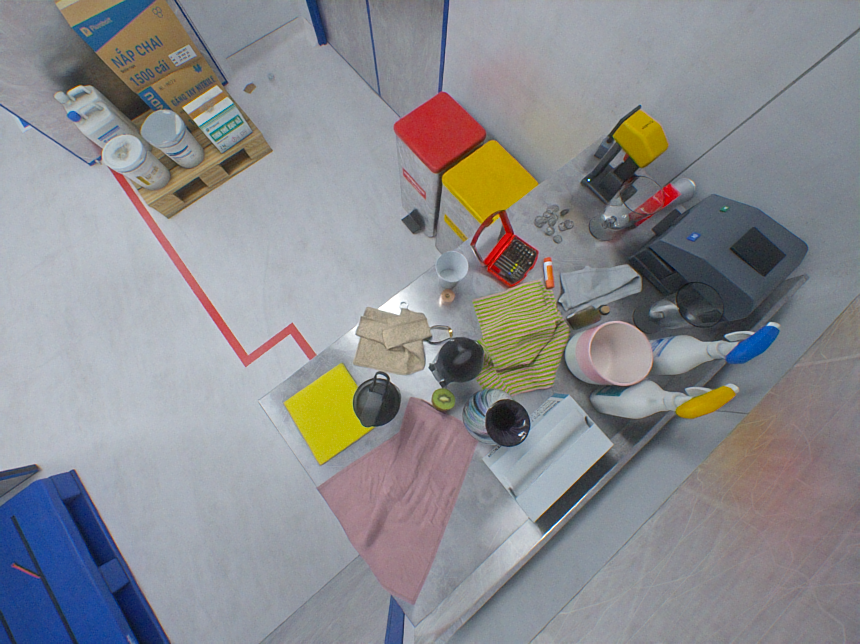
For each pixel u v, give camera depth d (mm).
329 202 1803
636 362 637
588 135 952
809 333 627
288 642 1136
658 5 641
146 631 1339
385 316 732
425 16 1229
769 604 112
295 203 1800
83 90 1490
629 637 135
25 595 1253
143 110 1787
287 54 2027
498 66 1051
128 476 1489
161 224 1766
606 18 726
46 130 1586
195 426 1539
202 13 1662
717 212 657
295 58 2020
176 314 1657
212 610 1377
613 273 759
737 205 653
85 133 1455
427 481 664
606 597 157
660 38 672
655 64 709
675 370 598
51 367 1594
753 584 120
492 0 918
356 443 680
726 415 602
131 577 1388
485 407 542
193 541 1433
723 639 113
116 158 1463
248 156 1838
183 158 1604
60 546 1292
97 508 1458
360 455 675
